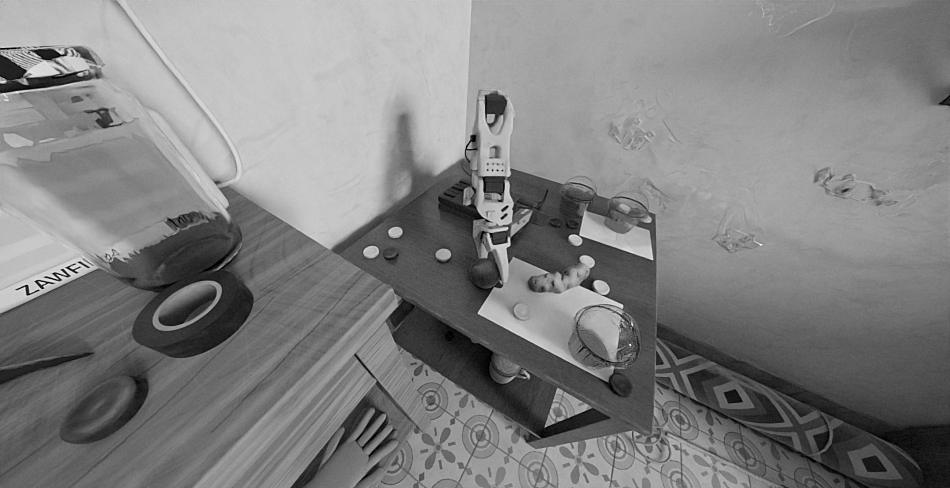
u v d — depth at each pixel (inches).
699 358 30.22
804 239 20.66
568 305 17.15
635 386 13.26
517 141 30.45
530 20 21.92
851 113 15.22
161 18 8.71
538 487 25.39
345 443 20.25
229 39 10.61
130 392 4.69
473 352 30.24
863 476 22.93
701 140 20.70
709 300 29.21
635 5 17.80
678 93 19.65
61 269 6.67
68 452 4.16
